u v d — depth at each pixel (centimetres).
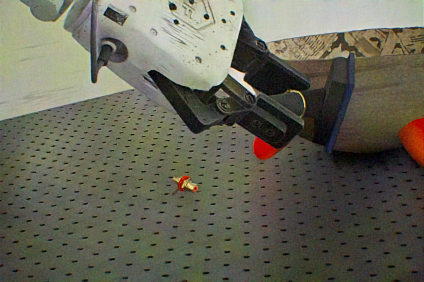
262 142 128.5
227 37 74.3
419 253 94.7
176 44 71.0
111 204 118.7
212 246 101.8
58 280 95.9
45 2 68.9
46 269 99.1
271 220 108.2
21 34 190.3
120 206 117.6
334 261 94.9
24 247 106.1
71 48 198.0
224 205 114.7
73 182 129.3
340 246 98.6
